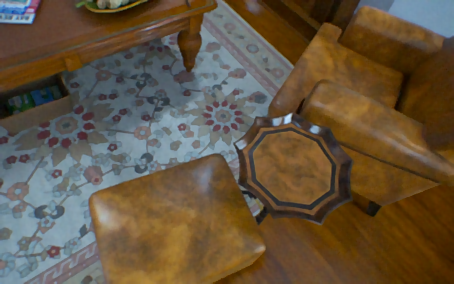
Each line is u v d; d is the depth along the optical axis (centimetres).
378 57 162.6
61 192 146.0
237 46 220.1
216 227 101.6
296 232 150.3
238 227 103.3
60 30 134.2
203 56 209.9
